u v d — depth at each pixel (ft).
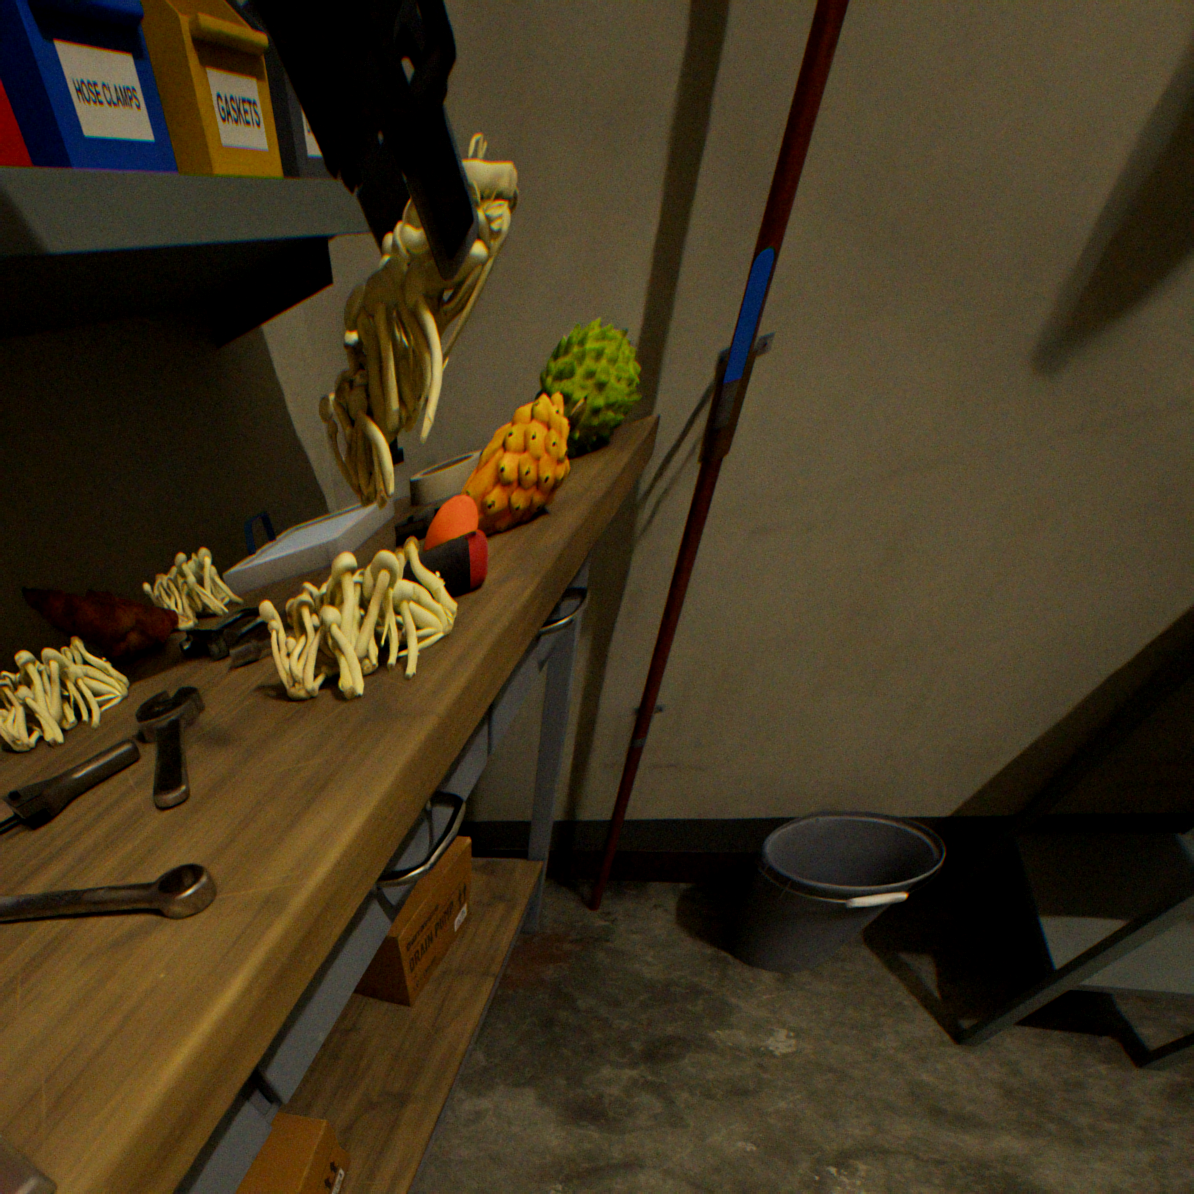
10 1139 0.504
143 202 1.205
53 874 0.871
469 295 0.836
